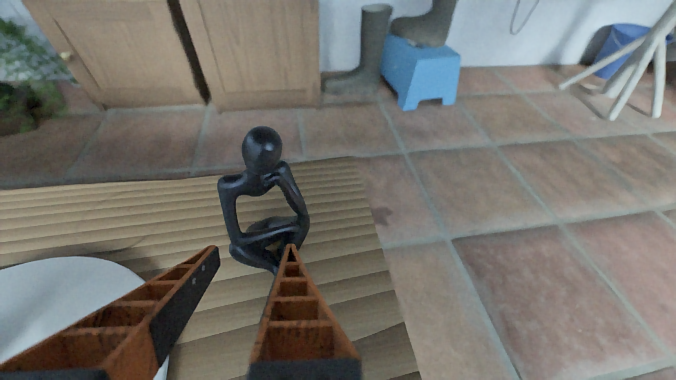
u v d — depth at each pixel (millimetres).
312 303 100
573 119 1392
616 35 1595
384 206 947
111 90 1138
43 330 156
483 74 1681
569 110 1449
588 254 865
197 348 175
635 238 916
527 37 1671
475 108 1411
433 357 650
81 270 191
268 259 201
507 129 1300
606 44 1665
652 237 923
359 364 74
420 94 1327
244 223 239
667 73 1849
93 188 256
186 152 1073
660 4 1666
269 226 209
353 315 194
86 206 242
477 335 688
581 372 646
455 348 666
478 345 673
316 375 69
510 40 1665
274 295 101
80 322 87
